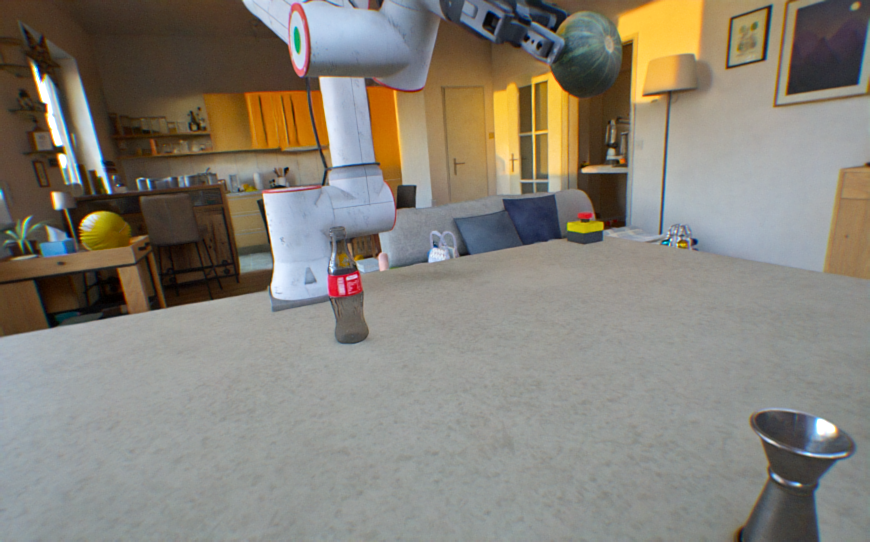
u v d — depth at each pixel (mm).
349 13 516
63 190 3867
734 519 298
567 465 362
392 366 565
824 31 2599
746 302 677
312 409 480
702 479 335
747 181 3157
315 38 494
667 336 583
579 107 6568
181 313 867
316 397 504
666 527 297
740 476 335
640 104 3868
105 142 5372
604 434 397
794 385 448
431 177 5896
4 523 352
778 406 416
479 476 359
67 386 587
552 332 627
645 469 351
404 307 789
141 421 485
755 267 847
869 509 297
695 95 3399
